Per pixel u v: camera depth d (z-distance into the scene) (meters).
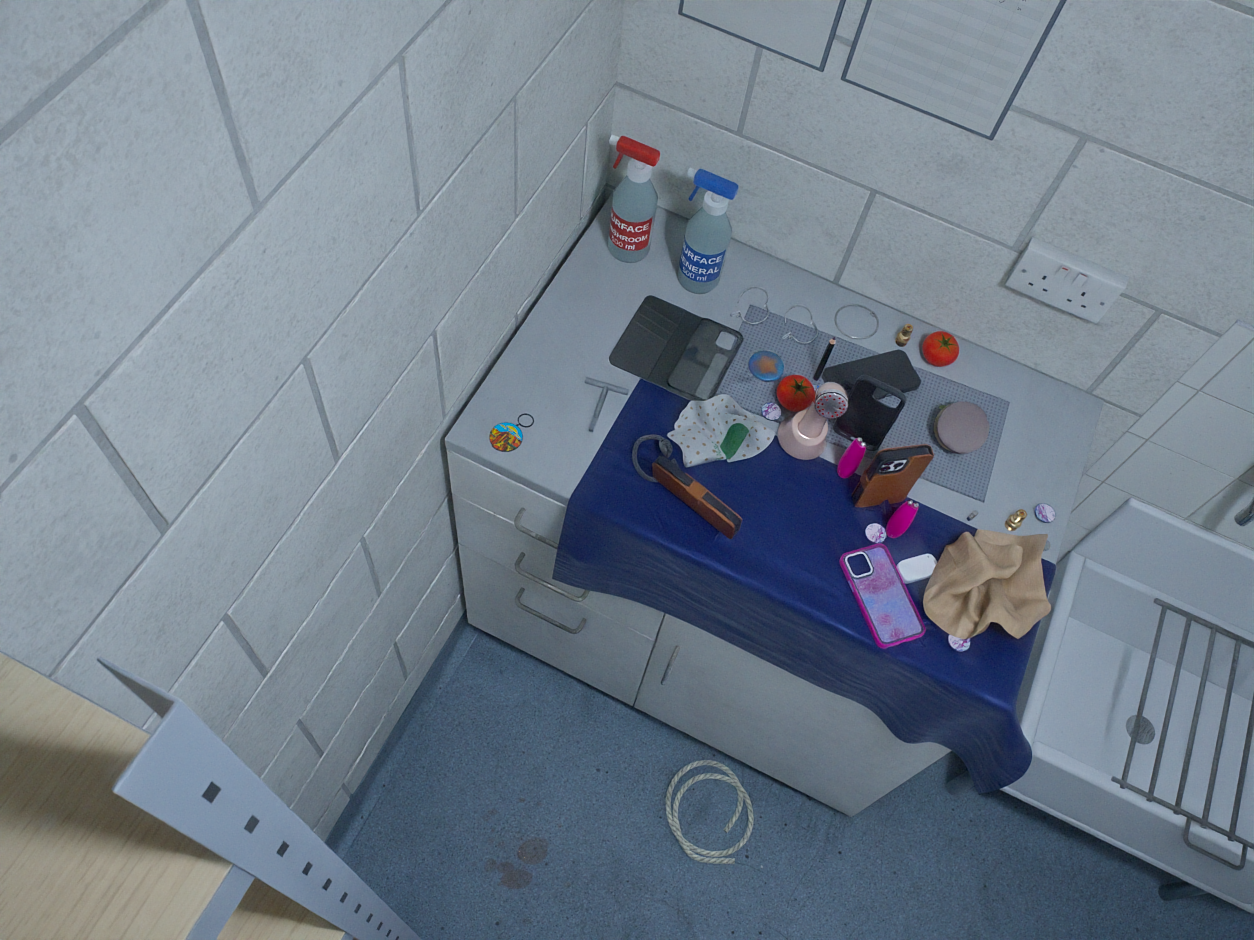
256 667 1.339
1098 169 1.392
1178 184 1.358
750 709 1.909
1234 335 1.499
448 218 1.273
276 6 0.798
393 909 2.077
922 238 1.621
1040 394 1.717
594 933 2.090
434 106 1.111
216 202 0.835
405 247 1.196
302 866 0.627
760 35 1.457
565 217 1.709
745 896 2.150
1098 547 2.009
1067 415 1.702
